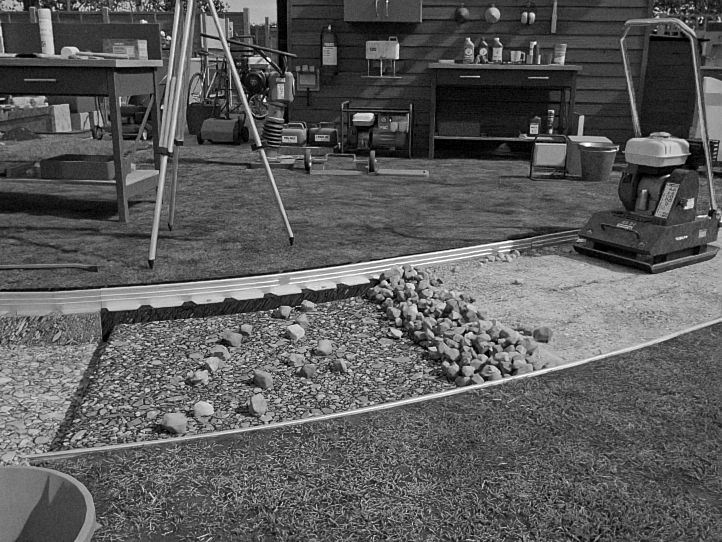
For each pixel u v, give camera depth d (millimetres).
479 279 3102
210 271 2950
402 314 2787
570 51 6568
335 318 2797
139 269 2950
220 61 13481
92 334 2662
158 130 4172
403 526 1343
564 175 5447
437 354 2376
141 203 4263
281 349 2483
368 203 4370
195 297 2804
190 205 4260
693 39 3001
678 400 1852
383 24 6704
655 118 6922
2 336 2611
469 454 1594
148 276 2851
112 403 2079
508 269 3258
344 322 2754
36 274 2853
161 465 1528
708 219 3397
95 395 2126
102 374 2267
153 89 4100
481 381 2083
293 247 3309
